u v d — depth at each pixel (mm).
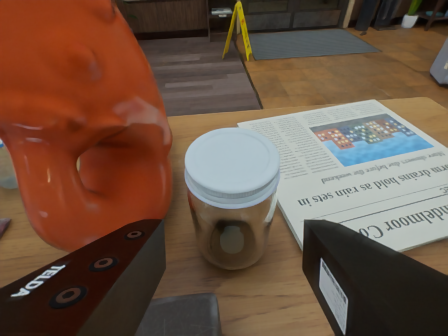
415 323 51
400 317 53
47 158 158
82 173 257
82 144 166
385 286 63
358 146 373
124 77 178
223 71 2894
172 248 267
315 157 357
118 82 172
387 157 352
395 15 4029
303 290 231
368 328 58
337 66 2904
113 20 178
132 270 78
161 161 260
